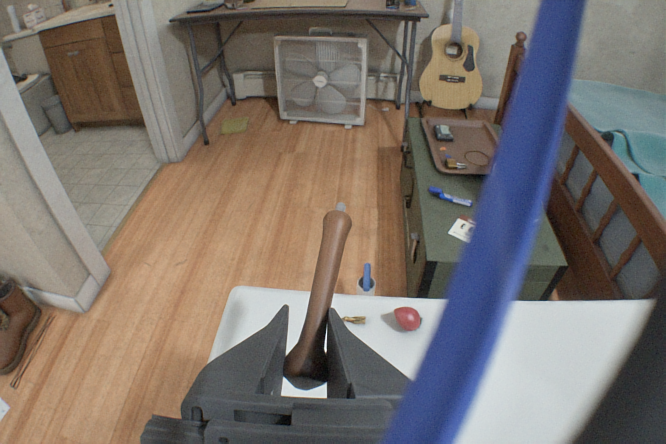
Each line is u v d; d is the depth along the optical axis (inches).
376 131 83.08
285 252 55.91
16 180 33.73
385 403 3.75
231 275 52.55
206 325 46.16
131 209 63.68
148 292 49.91
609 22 71.77
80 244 45.22
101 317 46.25
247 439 3.11
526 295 39.14
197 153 77.57
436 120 57.26
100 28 68.74
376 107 92.56
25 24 84.21
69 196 67.44
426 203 43.10
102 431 34.33
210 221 61.22
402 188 62.74
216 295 49.85
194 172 72.17
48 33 69.10
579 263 40.12
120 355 42.07
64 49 72.10
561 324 13.38
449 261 36.40
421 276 38.57
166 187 68.66
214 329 45.74
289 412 3.57
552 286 37.65
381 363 4.69
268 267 53.71
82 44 71.33
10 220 34.78
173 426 3.30
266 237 58.31
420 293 40.20
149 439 3.07
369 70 91.02
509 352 12.67
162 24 61.57
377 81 90.42
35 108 85.97
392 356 12.86
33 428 33.08
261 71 92.80
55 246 40.87
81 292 45.68
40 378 38.21
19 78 81.20
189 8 70.90
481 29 79.90
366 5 60.45
